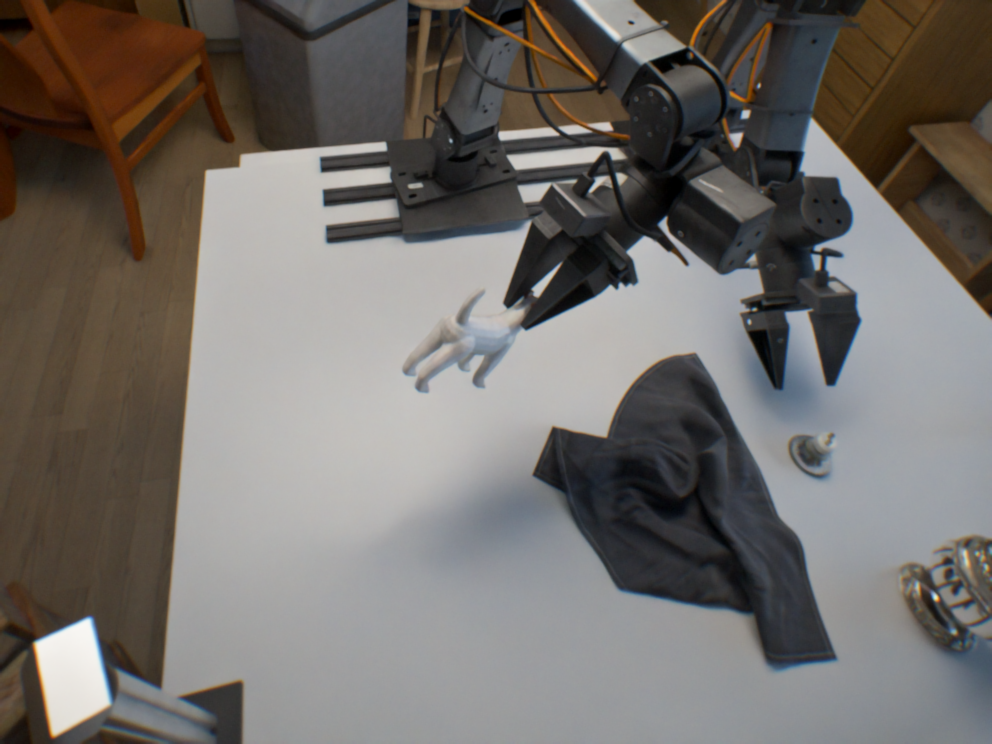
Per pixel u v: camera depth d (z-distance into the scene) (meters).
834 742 0.571
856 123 1.730
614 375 0.805
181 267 1.800
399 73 1.992
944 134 1.728
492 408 0.761
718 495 0.665
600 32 0.551
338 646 0.589
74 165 2.033
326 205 0.957
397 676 0.577
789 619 0.628
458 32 2.756
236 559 0.630
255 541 0.643
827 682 0.601
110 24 1.849
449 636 0.601
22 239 1.820
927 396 0.822
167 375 1.576
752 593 0.619
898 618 0.643
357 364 0.786
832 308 0.672
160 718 0.397
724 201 0.510
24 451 1.426
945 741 0.578
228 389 0.750
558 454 0.718
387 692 0.569
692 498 0.706
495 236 0.947
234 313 0.821
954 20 1.513
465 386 0.778
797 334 0.871
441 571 0.638
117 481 1.399
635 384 0.797
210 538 0.641
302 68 1.708
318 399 0.751
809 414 0.790
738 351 0.845
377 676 0.576
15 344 1.599
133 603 1.249
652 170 0.555
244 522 0.654
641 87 0.521
